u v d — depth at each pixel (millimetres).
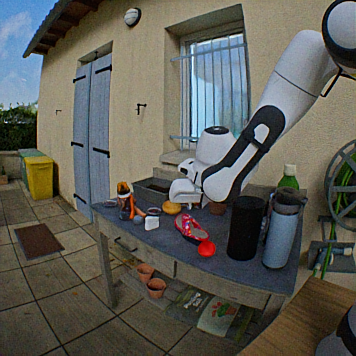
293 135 765
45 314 555
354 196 520
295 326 177
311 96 277
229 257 452
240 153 333
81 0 1912
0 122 3057
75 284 913
